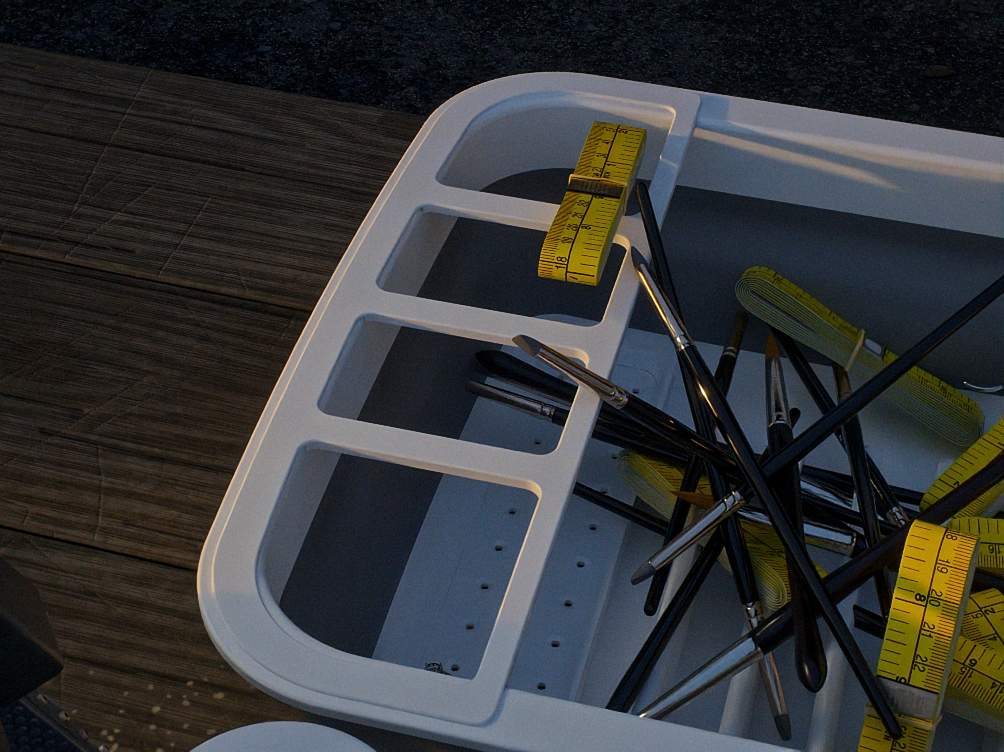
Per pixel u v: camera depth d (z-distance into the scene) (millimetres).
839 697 618
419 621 676
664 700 595
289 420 606
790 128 732
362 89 2379
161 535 726
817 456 741
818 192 740
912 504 707
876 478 695
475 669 661
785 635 599
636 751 513
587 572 695
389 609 666
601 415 718
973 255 739
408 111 2346
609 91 747
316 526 622
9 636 504
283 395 614
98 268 840
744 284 750
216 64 2416
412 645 668
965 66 2419
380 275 662
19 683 517
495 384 764
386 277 665
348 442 598
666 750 513
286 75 2400
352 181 881
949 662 577
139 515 733
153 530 728
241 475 589
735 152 740
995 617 624
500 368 724
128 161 891
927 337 649
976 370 747
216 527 572
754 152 738
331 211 866
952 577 569
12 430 766
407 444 598
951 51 2443
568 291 778
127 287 828
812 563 596
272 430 602
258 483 585
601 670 660
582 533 709
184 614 699
